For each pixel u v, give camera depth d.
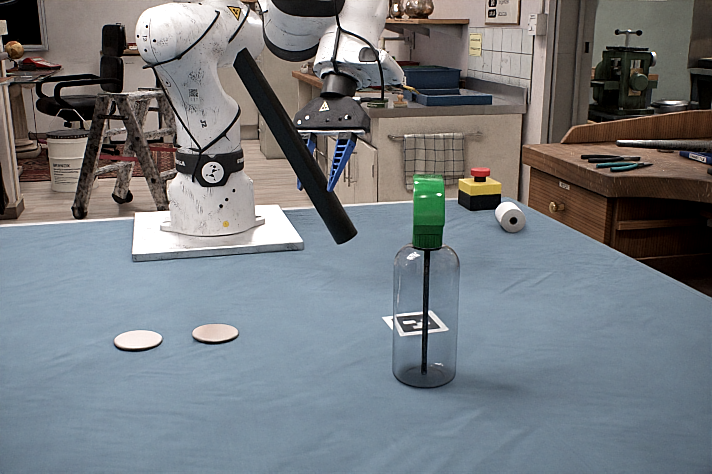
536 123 3.159
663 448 0.711
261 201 5.257
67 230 1.442
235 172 1.358
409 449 0.710
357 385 0.833
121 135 7.583
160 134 4.682
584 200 1.640
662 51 5.008
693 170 1.557
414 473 0.672
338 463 0.687
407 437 0.730
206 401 0.799
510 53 3.335
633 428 0.746
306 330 0.980
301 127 1.130
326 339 0.953
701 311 1.043
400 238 1.389
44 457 0.697
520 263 1.247
